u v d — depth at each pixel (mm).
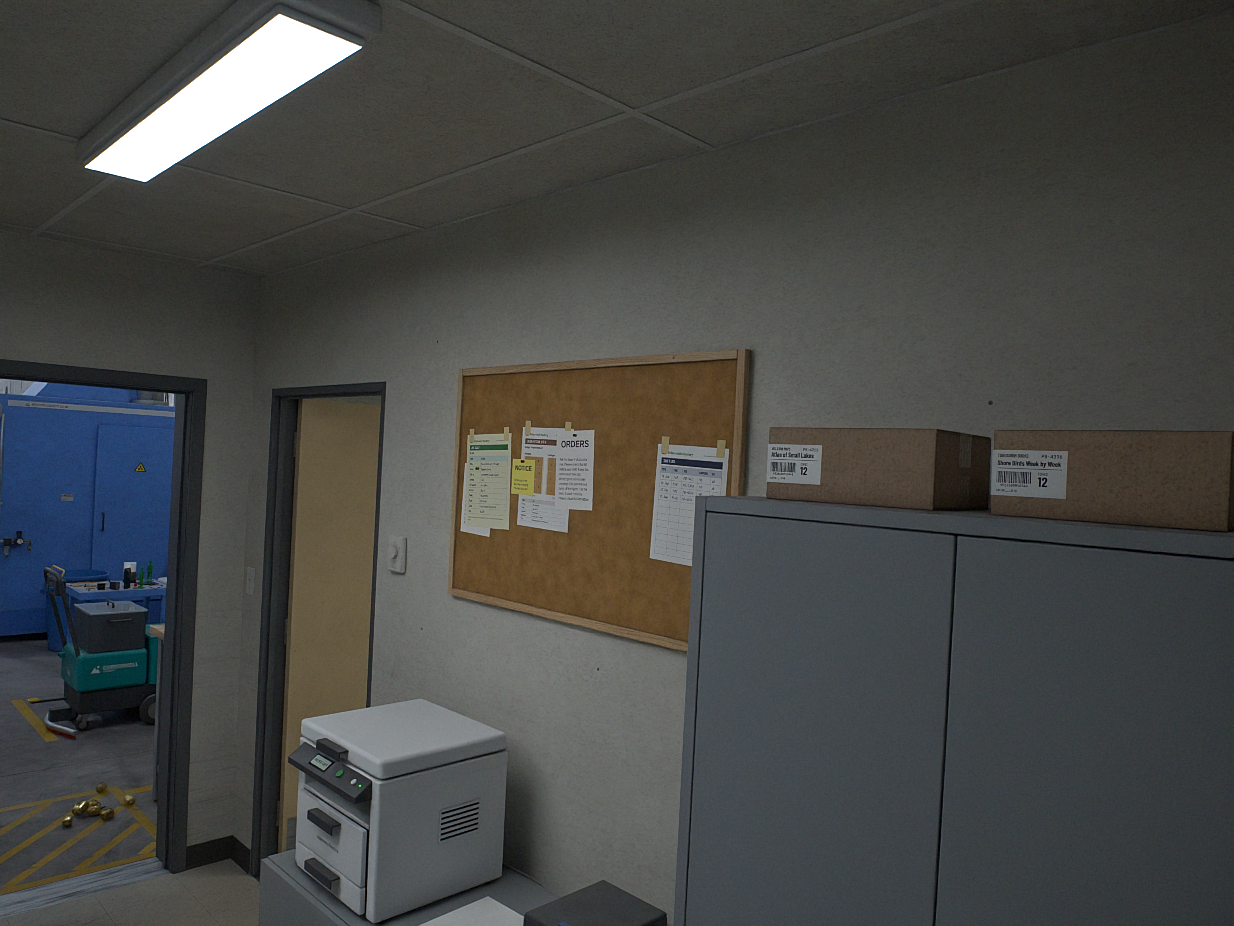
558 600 2341
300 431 3730
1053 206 1499
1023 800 1067
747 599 1374
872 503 1338
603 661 2235
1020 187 1540
